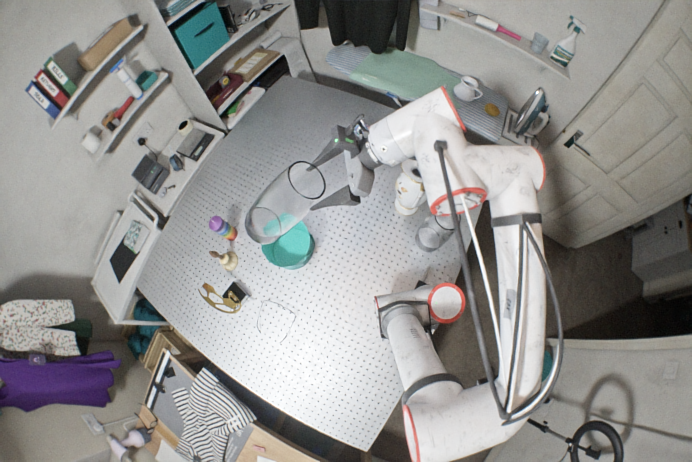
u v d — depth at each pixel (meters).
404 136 0.354
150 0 0.467
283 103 1.211
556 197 1.418
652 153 0.645
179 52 0.784
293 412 0.772
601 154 0.918
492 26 0.777
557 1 0.551
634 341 0.710
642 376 0.549
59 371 0.412
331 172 1.073
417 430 0.276
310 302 0.906
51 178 0.566
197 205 1.027
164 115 1.169
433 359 0.442
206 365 1.509
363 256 0.962
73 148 0.651
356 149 0.391
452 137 0.304
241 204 1.027
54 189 0.604
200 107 1.231
